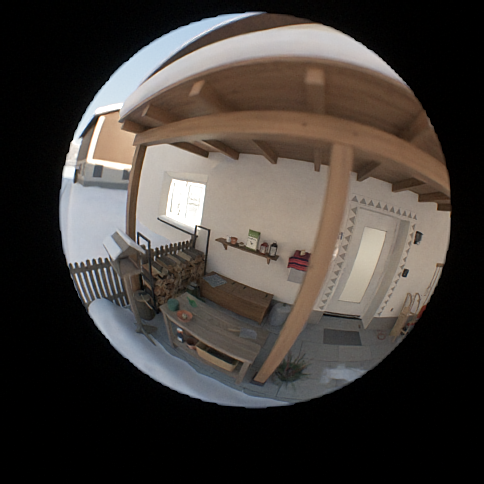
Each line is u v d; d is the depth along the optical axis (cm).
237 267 269.0
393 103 41.7
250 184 257.8
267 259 233.9
